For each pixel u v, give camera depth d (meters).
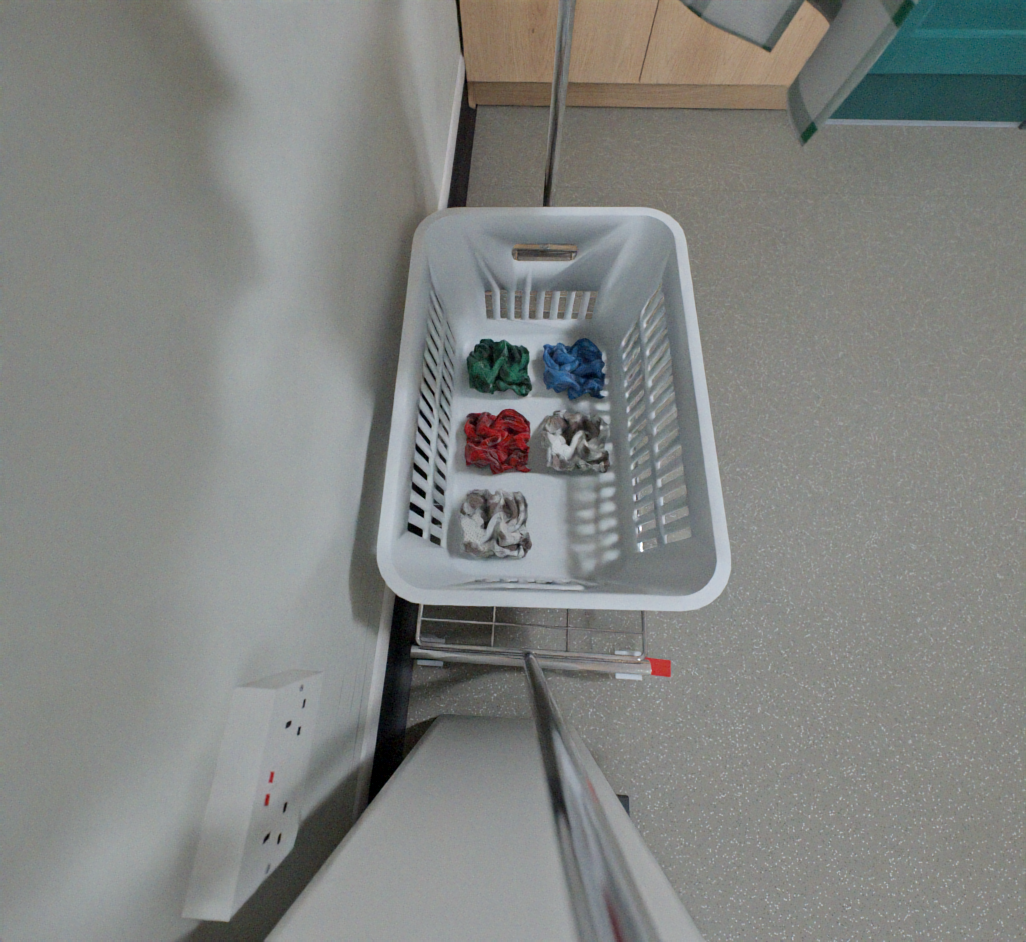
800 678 0.752
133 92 0.215
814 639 0.772
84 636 0.204
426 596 0.440
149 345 0.231
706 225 1.083
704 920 0.651
